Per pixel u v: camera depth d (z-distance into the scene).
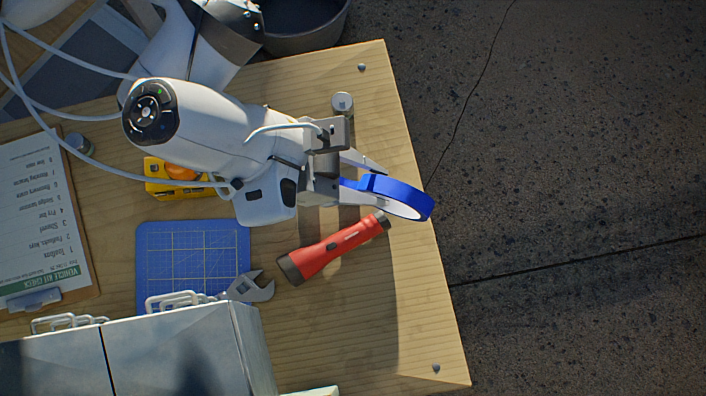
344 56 1.343
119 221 1.309
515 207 2.121
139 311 1.288
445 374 1.279
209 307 0.920
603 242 2.110
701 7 2.195
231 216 1.310
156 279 1.294
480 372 2.069
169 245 1.301
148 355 0.914
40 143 1.322
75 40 1.922
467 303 2.091
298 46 2.004
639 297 2.092
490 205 2.122
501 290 2.095
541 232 2.113
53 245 1.300
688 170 2.134
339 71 1.339
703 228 2.114
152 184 1.223
